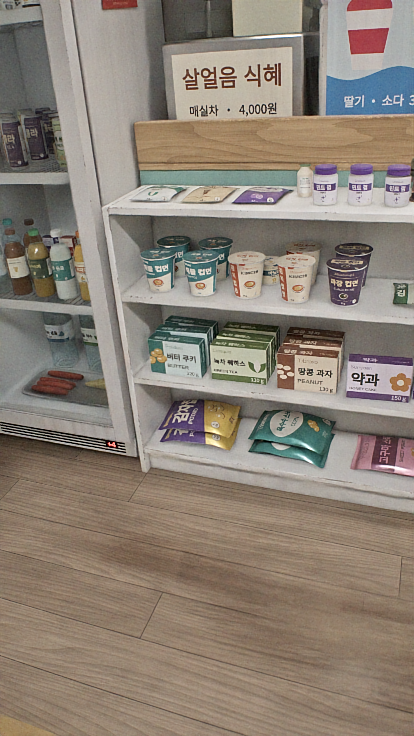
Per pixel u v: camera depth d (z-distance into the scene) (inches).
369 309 54.52
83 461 76.63
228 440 70.86
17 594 58.17
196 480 71.82
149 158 63.75
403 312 53.46
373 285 59.58
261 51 59.13
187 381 65.21
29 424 76.52
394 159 55.49
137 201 58.52
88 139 55.53
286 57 58.63
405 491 61.90
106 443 75.19
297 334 64.10
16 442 81.40
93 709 47.28
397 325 63.13
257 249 64.29
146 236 66.14
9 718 46.91
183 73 62.78
